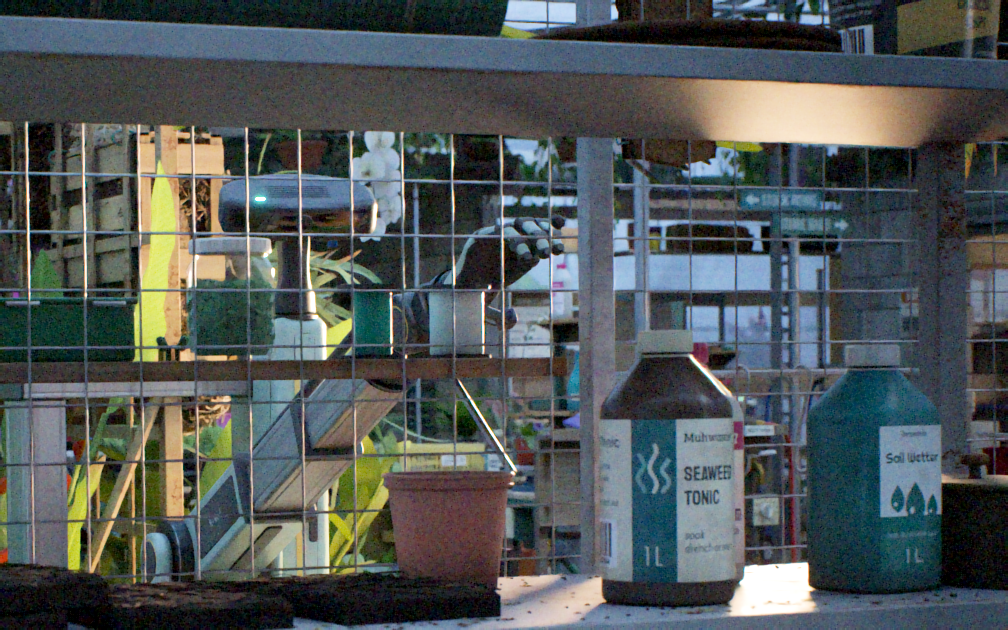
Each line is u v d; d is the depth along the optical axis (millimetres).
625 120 2052
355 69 1693
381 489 4398
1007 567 1964
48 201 4597
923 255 2319
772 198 13624
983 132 2196
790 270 13715
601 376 2250
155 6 1684
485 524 2002
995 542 1975
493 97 1872
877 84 1831
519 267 2585
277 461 3028
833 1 2047
